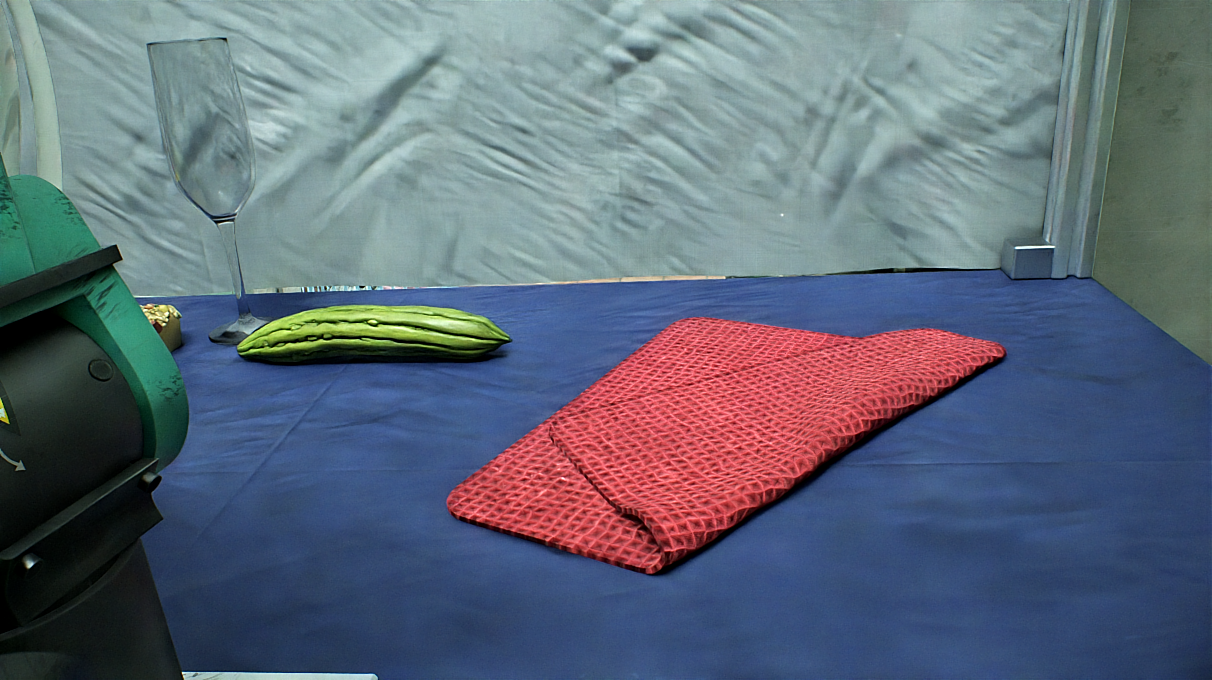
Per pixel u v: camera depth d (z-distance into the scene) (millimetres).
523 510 437
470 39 709
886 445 480
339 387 596
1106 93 654
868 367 559
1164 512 408
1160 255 804
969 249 739
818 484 448
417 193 759
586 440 494
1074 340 595
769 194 736
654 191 751
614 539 410
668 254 769
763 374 561
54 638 217
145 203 780
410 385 592
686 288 742
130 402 239
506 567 400
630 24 704
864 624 351
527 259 771
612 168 745
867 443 484
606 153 740
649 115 729
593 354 622
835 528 412
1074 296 670
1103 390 525
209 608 385
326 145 762
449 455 500
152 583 253
